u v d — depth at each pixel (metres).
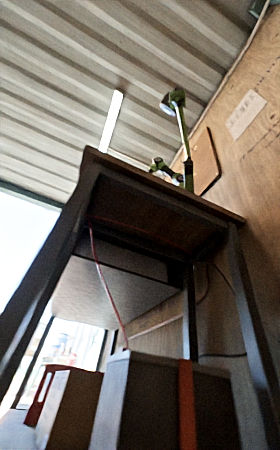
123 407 0.328
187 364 0.407
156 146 2.088
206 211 0.698
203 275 0.856
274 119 0.790
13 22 1.499
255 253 0.634
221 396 0.406
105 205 0.732
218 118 1.356
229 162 0.999
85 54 1.584
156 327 1.053
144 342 1.157
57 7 1.411
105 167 0.599
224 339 0.624
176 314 0.943
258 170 0.768
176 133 1.961
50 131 2.109
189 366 0.407
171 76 1.629
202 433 0.355
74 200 0.464
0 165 2.527
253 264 0.626
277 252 0.562
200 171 1.262
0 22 1.499
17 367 0.456
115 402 0.357
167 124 1.905
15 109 1.969
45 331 1.388
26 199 2.776
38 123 2.057
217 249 0.831
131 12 1.373
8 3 1.417
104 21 1.434
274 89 0.867
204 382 0.407
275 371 0.423
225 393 0.412
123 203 0.714
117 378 0.389
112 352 1.488
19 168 2.534
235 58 1.504
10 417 0.890
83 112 1.905
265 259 0.591
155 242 0.873
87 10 1.404
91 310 1.218
